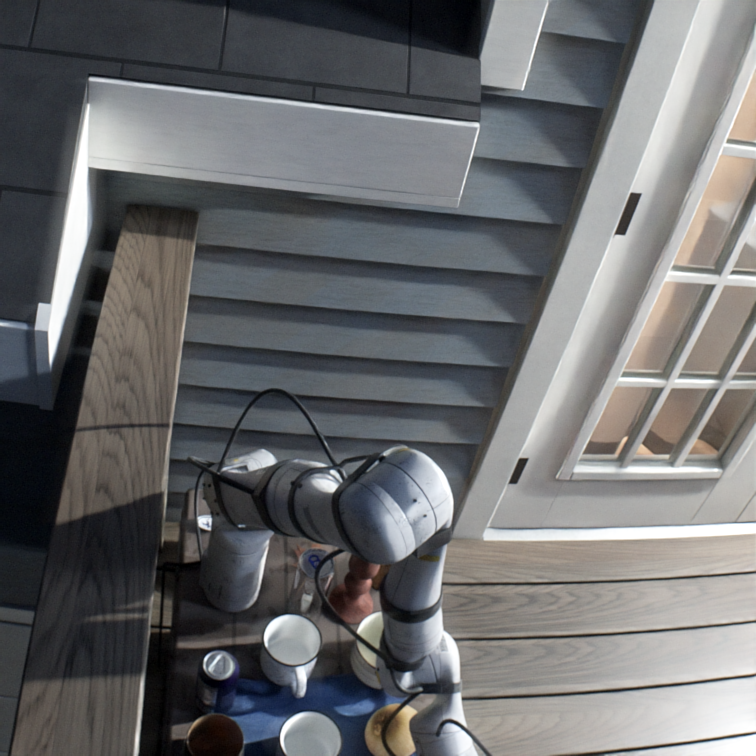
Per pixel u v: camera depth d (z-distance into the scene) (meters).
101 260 1.609
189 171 1.405
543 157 1.542
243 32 1.383
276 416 1.840
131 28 1.355
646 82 1.474
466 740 0.933
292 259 1.634
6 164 1.249
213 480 1.154
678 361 1.870
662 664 1.834
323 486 0.943
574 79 1.471
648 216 1.653
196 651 1.237
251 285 1.653
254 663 1.237
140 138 1.371
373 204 1.571
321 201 1.574
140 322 1.290
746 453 2.062
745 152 1.599
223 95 1.343
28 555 2.077
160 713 1.590
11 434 1.837
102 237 1.588
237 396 1.809
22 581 2.139
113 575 0.925
